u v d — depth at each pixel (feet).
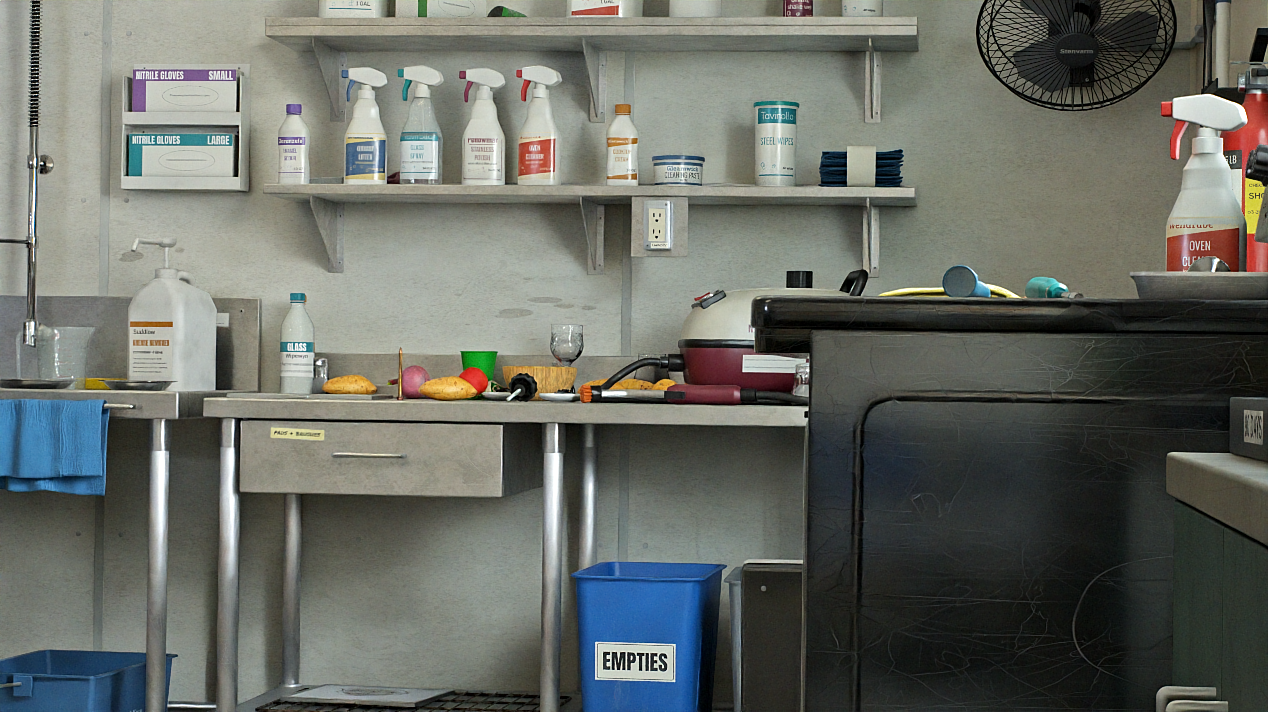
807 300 8.612
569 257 19.888
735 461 19.727
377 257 20.058
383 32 19.131
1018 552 8.522
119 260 20.290
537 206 19.920
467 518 19.957
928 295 10.435
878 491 8.575
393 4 20.064
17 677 18.173
